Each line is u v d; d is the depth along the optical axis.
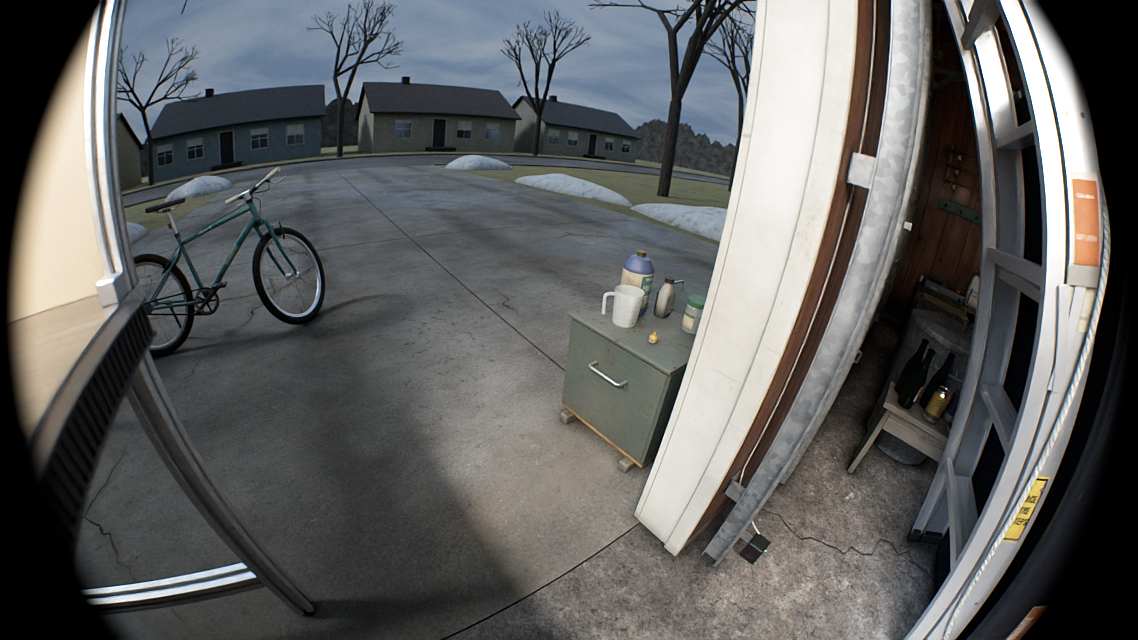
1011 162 0.405
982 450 0.564
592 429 1.196
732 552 0.815
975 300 1.805
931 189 2.088
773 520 0.906
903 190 0.375
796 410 0.594
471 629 0.594
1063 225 0.203
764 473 0.663
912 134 0.339
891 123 0.371
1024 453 0.273
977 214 1.778
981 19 0.255
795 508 0.942
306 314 1.621
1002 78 0.345
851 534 0.821
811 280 0.496
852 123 0.403
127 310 0.196
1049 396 0.243
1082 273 0.183
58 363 0.103
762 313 0.565
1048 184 0.211
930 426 0.812
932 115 1.767
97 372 0.127
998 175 0.433
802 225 0.473
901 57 0.320
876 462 1.103
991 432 0.574
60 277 0.153
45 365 0.093
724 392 0.650
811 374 0.563
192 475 0.303
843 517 0.887
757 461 0.914
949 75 1.522
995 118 0.400
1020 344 0.497
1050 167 0.201
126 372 0.170
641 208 5.662
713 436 0.685
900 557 0.702
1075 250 0.191
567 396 1.261
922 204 2.189
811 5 0.357
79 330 0.143
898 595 0.588
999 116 0.390
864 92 0.411
